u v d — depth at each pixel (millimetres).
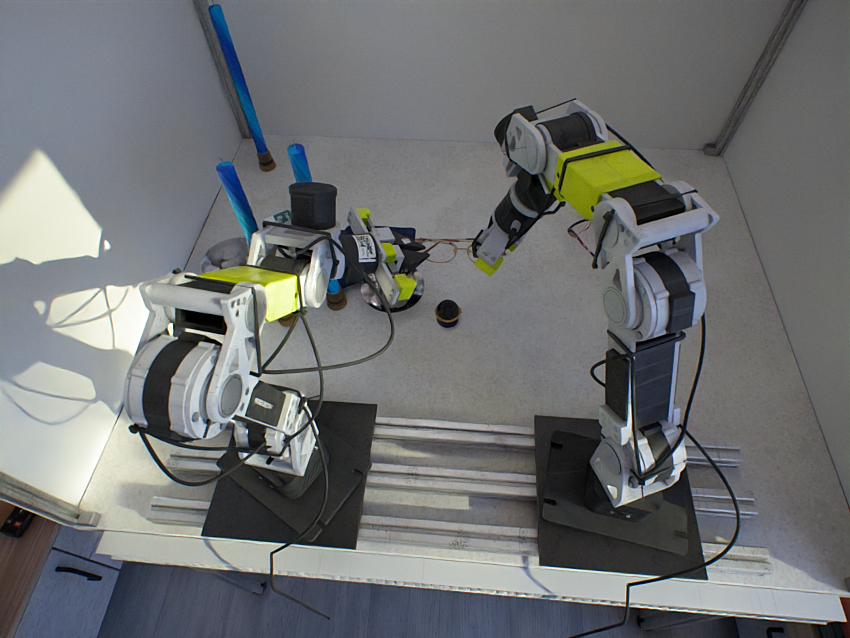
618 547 654
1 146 580
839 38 785
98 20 717
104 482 752
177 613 1352
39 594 1055
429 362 852
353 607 1352
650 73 1008
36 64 620
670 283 452
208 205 1053
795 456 752
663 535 653
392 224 1030
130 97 793
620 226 441
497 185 1087
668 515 666
